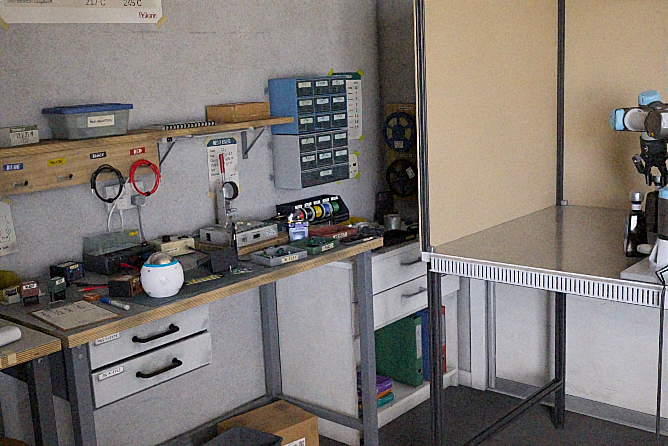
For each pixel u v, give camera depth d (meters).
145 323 2.096
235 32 3.011
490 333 3.571
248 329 3.209
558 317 3.121
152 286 2.140
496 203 2.719
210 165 2.976
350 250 2.669
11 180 2.169
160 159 2.802
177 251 2.649
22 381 2.481
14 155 2.163
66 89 2.503
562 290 2.086
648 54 2.753
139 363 2.093
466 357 3.663
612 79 2.851
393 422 3.339
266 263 2.467
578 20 2.895
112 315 2.019
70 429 2.627
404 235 3.305
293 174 3.161
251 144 3.127
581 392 3.339
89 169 2.349
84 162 2.334
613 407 3.249
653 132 2.078
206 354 2.268
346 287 3.020
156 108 2.769
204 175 2.961
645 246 2.056
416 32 2.280
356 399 3.105
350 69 3.542
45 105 2.454
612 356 3.220
